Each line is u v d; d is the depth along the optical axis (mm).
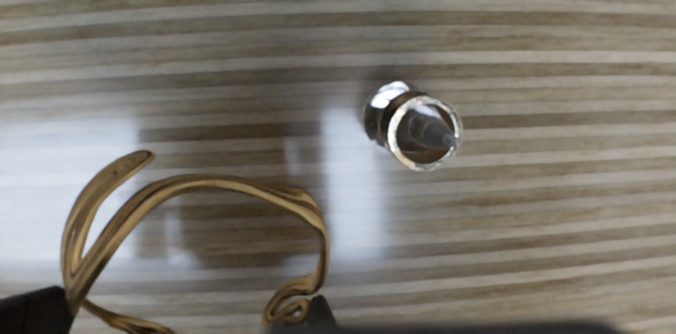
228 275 193
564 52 191
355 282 197
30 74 179
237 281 194
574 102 194
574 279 204
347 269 196
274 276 194
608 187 199
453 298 201
